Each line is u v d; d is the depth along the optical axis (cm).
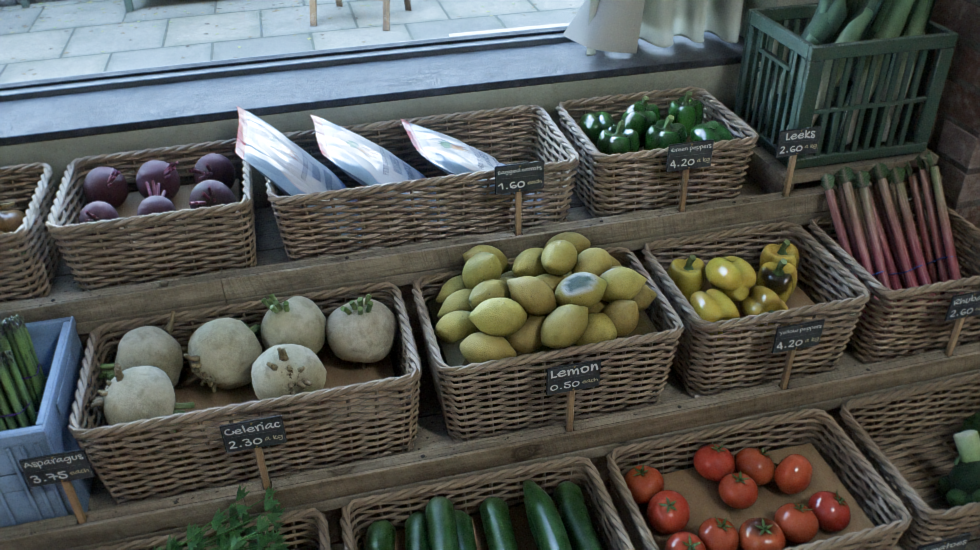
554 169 145.6
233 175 149.8
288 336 131.8
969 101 158.0
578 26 171.6
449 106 164.9
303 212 139.1
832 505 125.0
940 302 143.3
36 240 136.6
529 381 130.6
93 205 136.3
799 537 123.0
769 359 141.8
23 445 113.0
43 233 140.0
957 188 164.5
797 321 137.6
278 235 156.4
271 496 119.8
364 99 159.8
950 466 144.4
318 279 141.7
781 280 145.4
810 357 144.4
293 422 123.1
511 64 171.8
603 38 169.4
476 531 129.7
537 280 130.1
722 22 178.9
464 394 131.3
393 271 144.5
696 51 176.8
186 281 137.3
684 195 151.8
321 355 142.2
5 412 115.9
